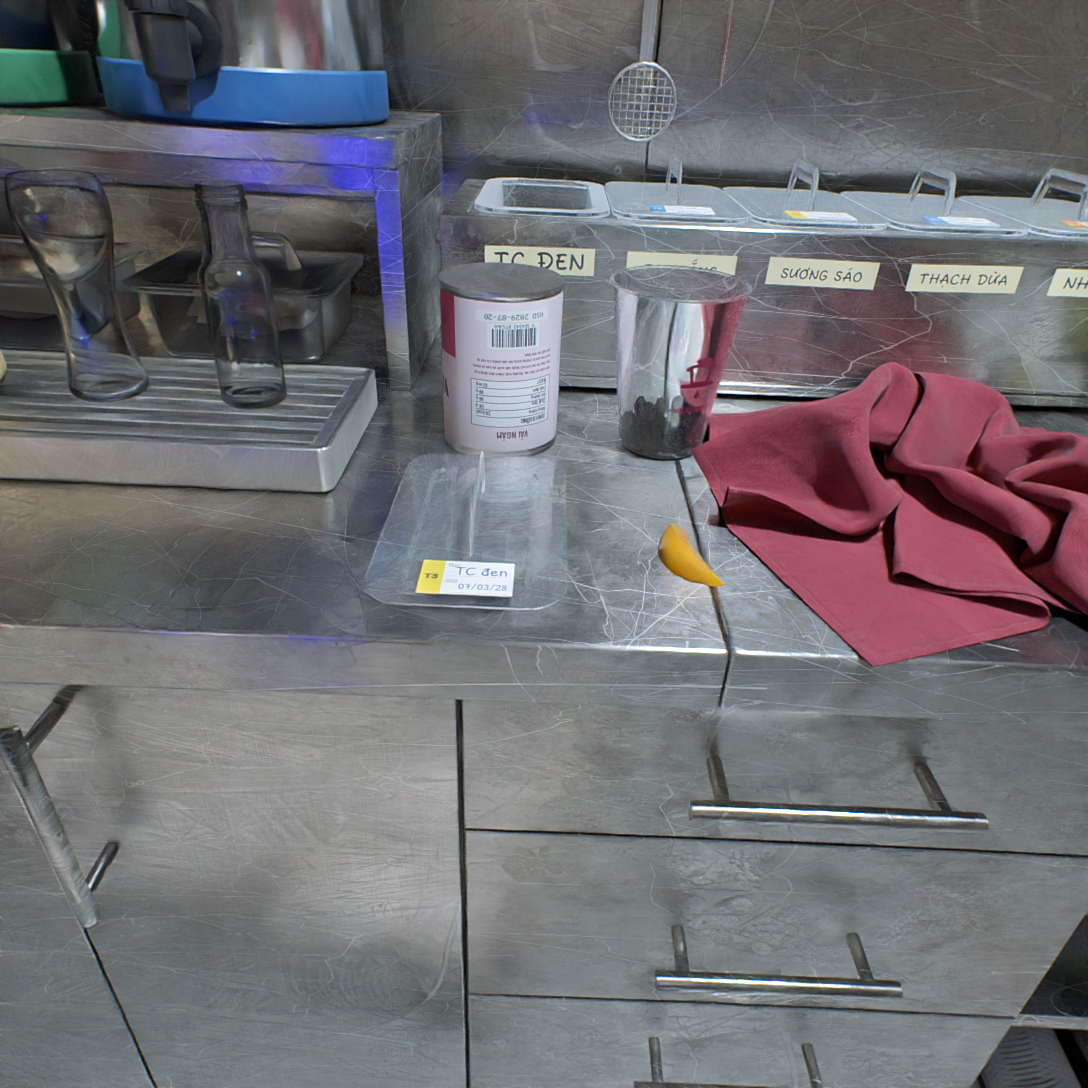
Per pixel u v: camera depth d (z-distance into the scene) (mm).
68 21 611
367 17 577
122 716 466
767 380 659
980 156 838
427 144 686
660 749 476
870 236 598
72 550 434
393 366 645
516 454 554
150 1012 642
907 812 447
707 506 508
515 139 833
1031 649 396
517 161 844
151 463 488
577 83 805
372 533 463
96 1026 653
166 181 860
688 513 500
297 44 538
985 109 815
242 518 471
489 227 597
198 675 395
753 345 643
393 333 630
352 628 387
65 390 553
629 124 824
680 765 483
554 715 462
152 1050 674
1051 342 639
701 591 426
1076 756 474
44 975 614
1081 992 667
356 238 876
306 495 498
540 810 507
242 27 520
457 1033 656
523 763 484
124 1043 668
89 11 546
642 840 522
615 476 539
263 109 545
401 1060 680
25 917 574
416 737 473
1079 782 486
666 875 541
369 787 497
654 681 394
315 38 544
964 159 839
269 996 628
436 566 425
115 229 876
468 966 604
